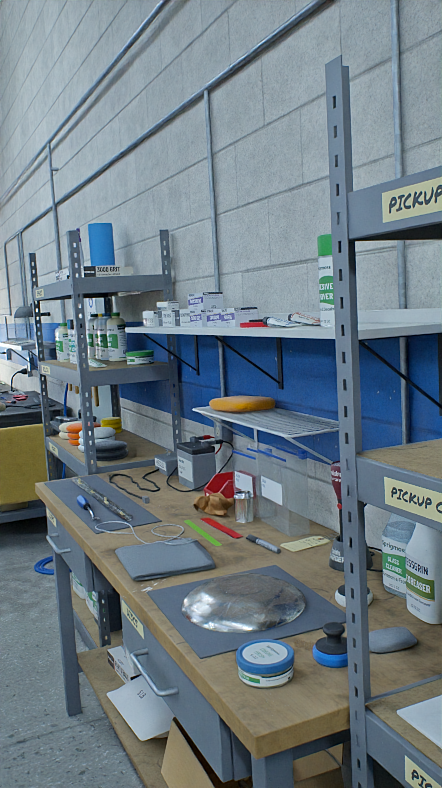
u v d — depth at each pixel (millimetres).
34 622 3596
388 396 1693
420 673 1181
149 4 2844
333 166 972
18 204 6080
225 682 1188
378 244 1670
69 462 3121
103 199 3718
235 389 2472
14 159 6036
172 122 2749
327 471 1977
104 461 2918
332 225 988
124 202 3399
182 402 2958
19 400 5392
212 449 2448
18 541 4915
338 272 986
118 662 2578
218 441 2467
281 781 1115
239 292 2367
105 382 2800
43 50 4633
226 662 1255
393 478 924
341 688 1149
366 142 1672
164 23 2722
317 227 1899
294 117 1948
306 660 1246
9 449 4634
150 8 2839
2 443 4613
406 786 967
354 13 1664
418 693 1086
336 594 1472
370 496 975
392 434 1694
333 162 971
